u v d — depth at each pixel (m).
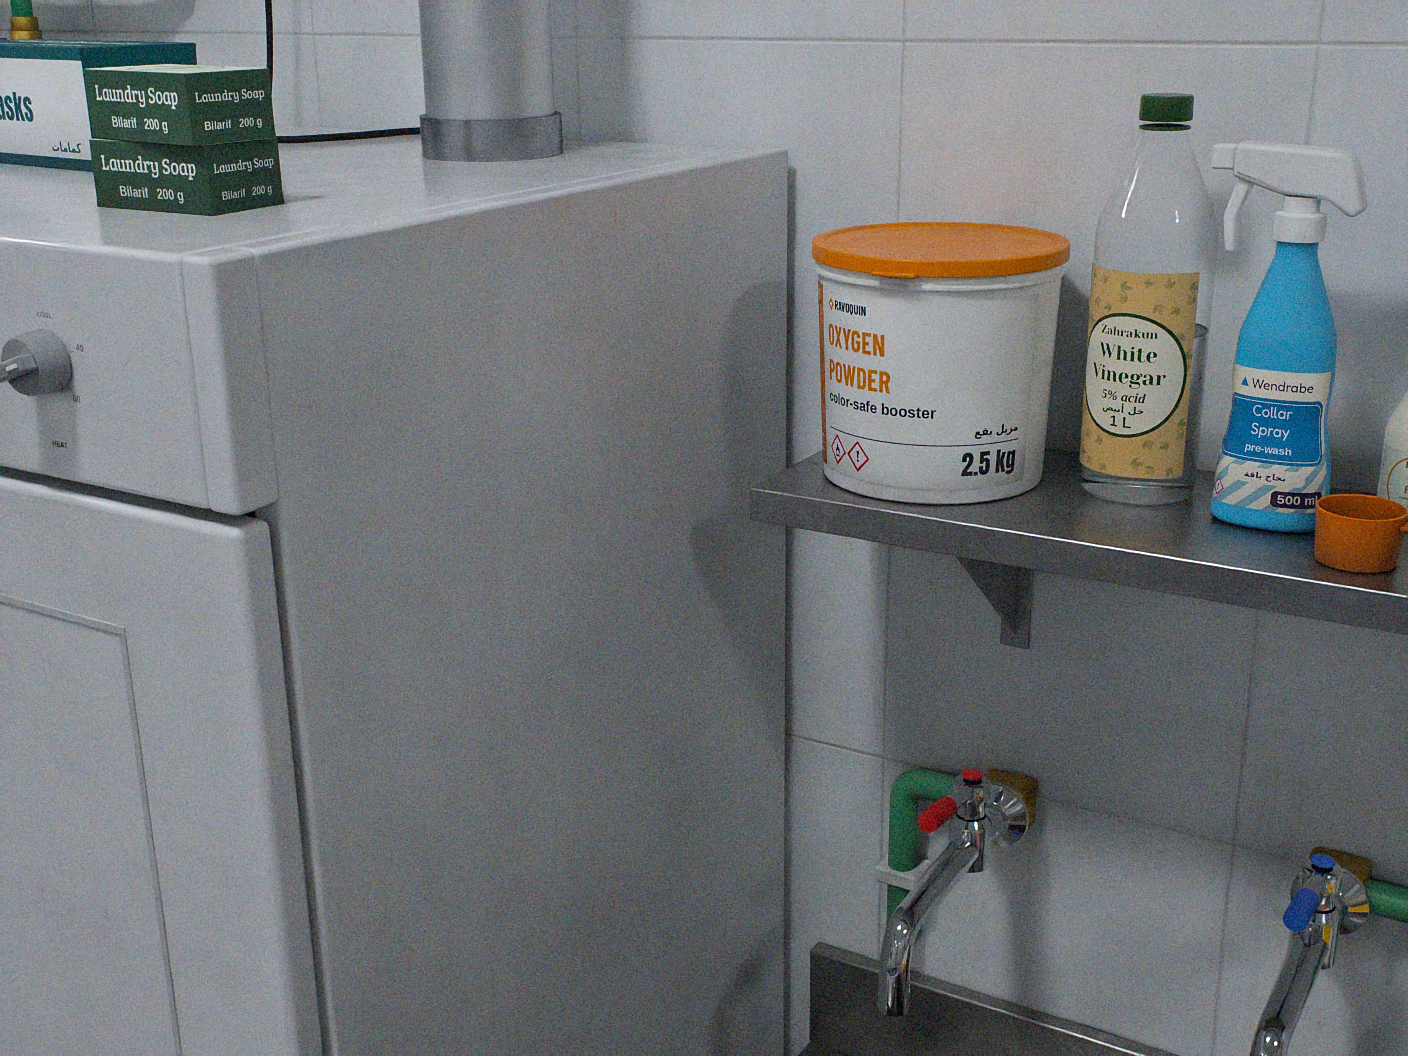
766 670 1.401
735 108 1.318
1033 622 1.311
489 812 1.079
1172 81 1.138
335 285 0.879
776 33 1.281
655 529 1.205
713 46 1.312
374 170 1.160
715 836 1.367
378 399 0.922
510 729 1.085
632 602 1.193
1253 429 1.055
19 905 1.059
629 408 1.149
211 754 0.912
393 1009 1.024
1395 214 1.088
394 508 0.949
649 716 1.241
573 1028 1.217
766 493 1.166
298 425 0.871
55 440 0.903
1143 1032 1.367
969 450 1.113
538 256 1.030
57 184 1.096
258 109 0.955
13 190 1.066
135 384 0.856
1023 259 1.074
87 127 1.153
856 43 1.249
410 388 0.944
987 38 1.196
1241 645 1.227
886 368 1.104
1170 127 1.056
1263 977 1.296
